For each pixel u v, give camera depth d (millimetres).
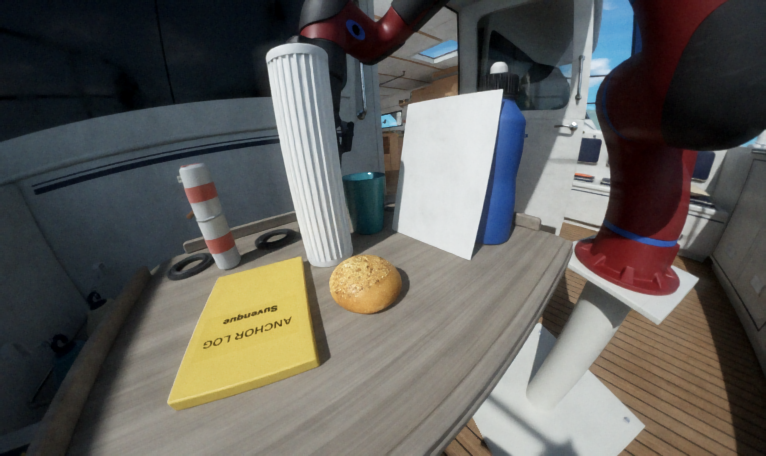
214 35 567
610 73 223
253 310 173
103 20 336
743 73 67
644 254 268
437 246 285
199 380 109
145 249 650
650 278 269
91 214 499
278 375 122
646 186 253
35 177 349
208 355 127
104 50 375
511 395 598
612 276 300
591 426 447
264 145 851
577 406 513
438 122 267
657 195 240
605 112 241
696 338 573
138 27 411
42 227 388
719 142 106
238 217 866
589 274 329
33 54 239
